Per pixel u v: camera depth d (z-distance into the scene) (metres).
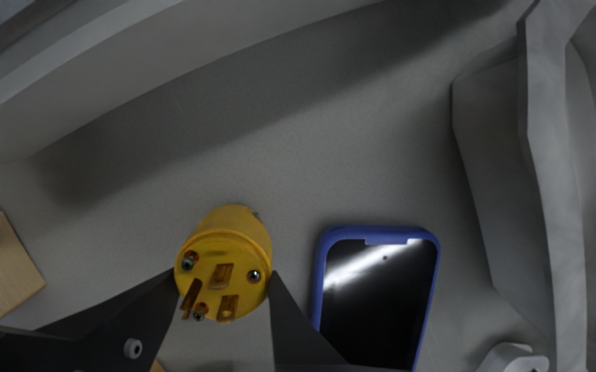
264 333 0.167
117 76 0.094
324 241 0.147
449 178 0.161
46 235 0.149
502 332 0.183
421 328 0.157
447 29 0.149
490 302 0.177
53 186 0.146
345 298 0.150
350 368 0.054
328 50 0.147
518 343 0.186
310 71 0.148
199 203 0.153
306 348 0.069
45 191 0.146
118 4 0.062
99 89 0.097
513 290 0.144
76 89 0.087
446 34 0.149
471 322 0.178
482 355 0.184
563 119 0.077
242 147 0.151
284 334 0.075
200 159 0.150
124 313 0.084
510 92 0.101
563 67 0.075
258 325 0.166
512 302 0.149
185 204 0.153
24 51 0.062
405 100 0.153
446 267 0.170
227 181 0.153
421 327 0.157
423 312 0.155
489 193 0.139
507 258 0.141
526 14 0.074
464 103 0.137
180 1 0.067
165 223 0.154
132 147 0.146
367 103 0.152
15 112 0.076
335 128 0.153
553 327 0.092
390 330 0.156
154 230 0.154
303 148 0.153
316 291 0.150
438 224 0.165
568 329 0.091
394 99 0.153
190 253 0.110
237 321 0.165
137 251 0.155
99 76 0.087
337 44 0.146
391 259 0.149
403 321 0.155
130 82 0.106
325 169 0.155
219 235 0.110
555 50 0.074
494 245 0.152
